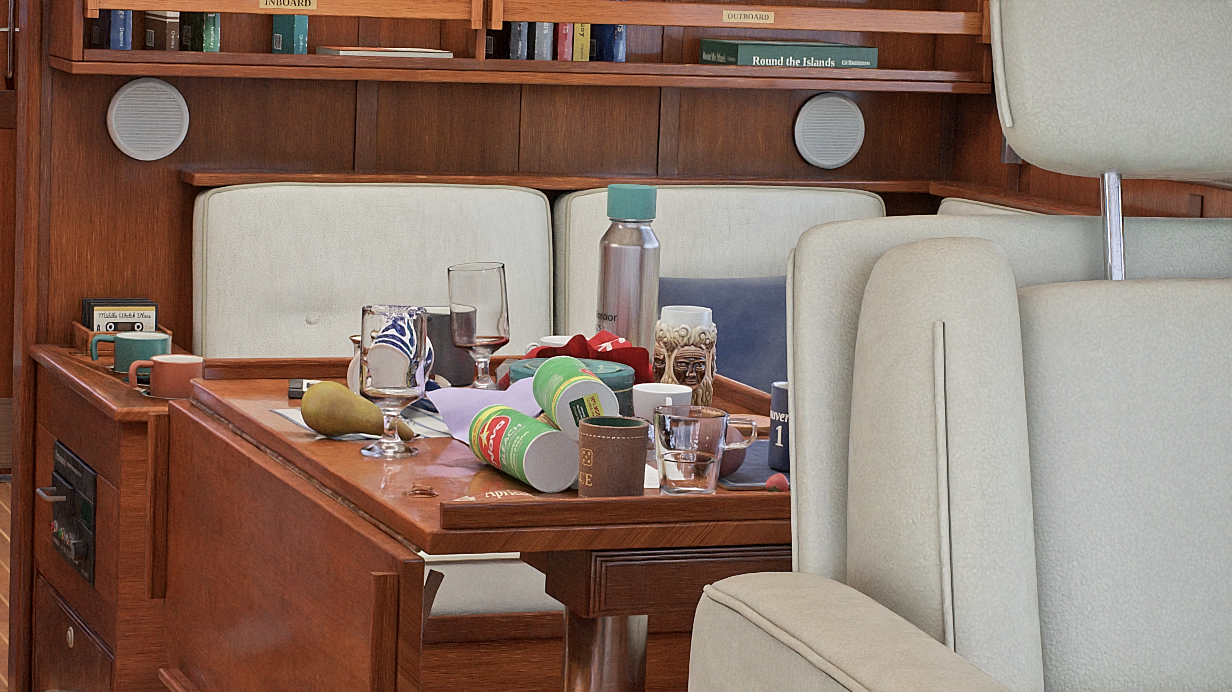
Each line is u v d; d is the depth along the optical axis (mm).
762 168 5147
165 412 4042
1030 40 1728
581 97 5019
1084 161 1741
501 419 3447
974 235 1763
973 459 1630
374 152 4906
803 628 1539
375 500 3294
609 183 4963
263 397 3919
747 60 4932
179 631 3996
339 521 3322
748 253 5002
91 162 4756
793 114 5153
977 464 1629
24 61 4711
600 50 4917
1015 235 1772
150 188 4793
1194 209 4545
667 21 4847
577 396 3312
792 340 1746
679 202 4969
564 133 5017
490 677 4452
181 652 3987
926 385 1645
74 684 4519
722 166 5121
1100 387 1702
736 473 3495
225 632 3777
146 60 4585
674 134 5080
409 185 4832
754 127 5132
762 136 5139
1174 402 1715
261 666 3623
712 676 1625
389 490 3332
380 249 4788
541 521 3174
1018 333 1667
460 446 3623
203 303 4730
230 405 3858
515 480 3422
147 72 4588
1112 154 1734
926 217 1759
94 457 4378
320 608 3392
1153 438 1709
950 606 1615
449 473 3447
